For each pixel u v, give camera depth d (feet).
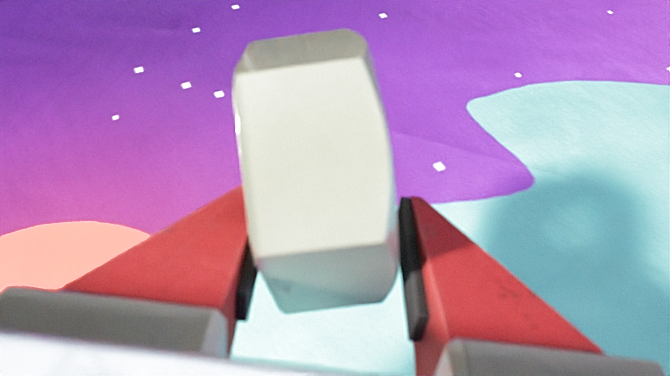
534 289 0.576
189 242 0.250
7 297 0.189
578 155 0.714
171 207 0.632
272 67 0.233
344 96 0.227
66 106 0.743
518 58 0.855
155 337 0.182
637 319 0.556
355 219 0.225
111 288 0.212
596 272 0.592
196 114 0.741
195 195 0.645
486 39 0.887
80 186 0.648
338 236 0.225
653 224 0.640
